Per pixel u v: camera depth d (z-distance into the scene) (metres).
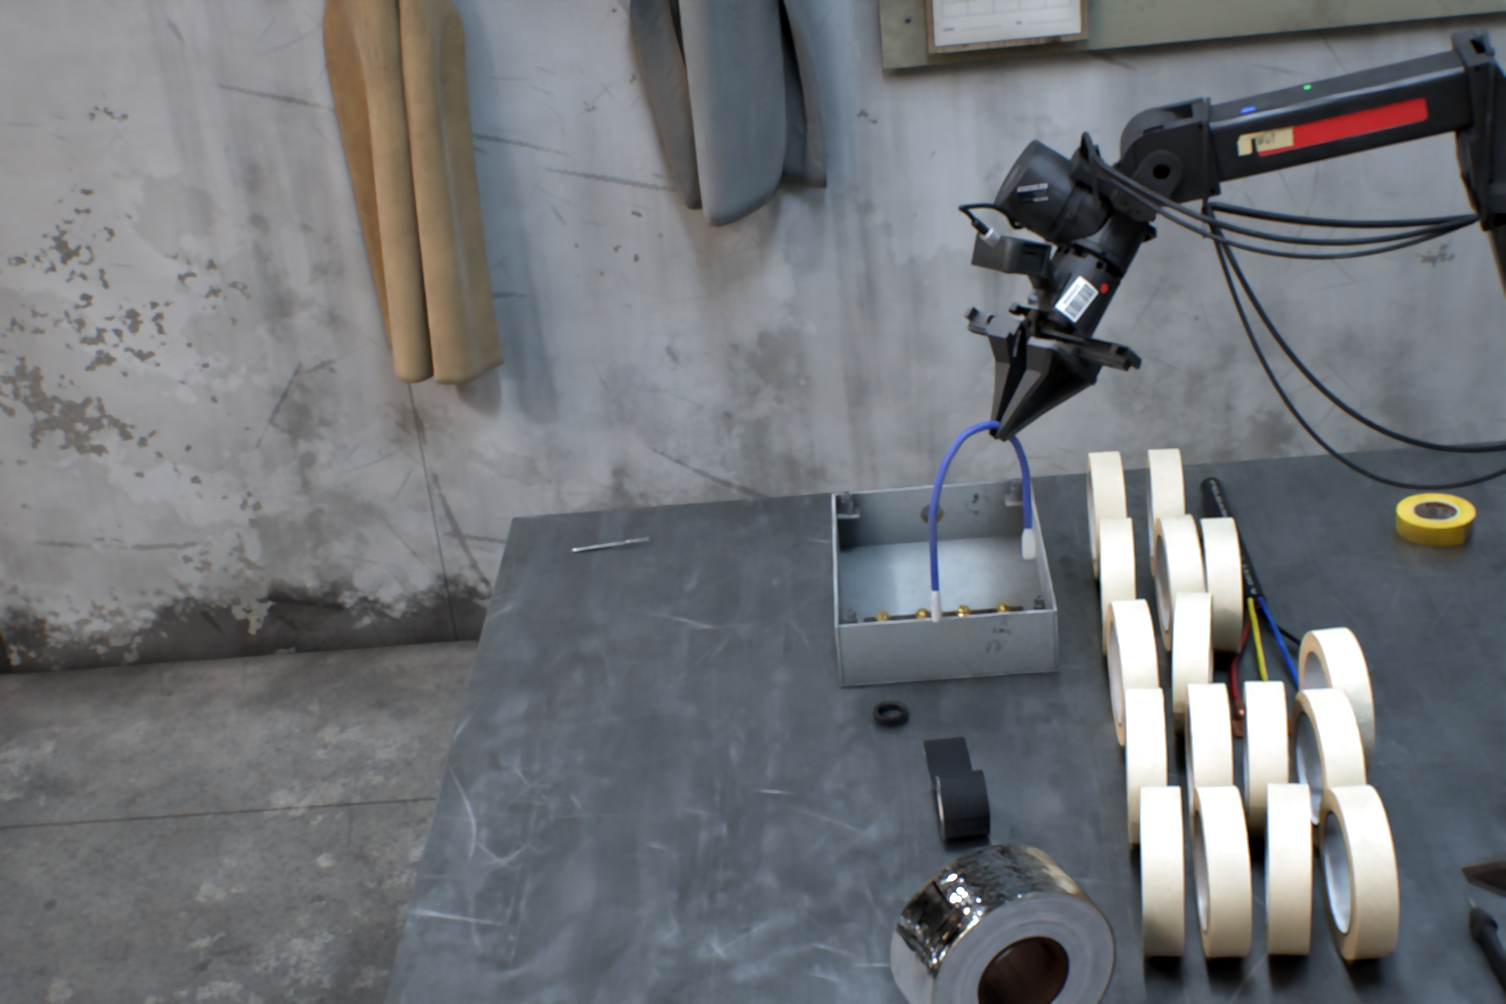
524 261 3.301
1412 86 1.548
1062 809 1.569
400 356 3.224
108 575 3.589
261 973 2.874
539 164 3.227
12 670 3.684
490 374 3.391
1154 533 1.770
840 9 3.102
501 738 1.737
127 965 2.921
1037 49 3.086
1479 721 1.613
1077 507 1.988
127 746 3.432
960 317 3.317
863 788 1.620
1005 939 1.290
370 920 2.953
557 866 1.573
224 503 3.517
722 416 3.410
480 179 3.242
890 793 1.611
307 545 3.548
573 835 1.606
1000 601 1.843
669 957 1.465
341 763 3.319
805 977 1.432
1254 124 1.578
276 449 3.467
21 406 3.448
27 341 3.395
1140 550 1.903
